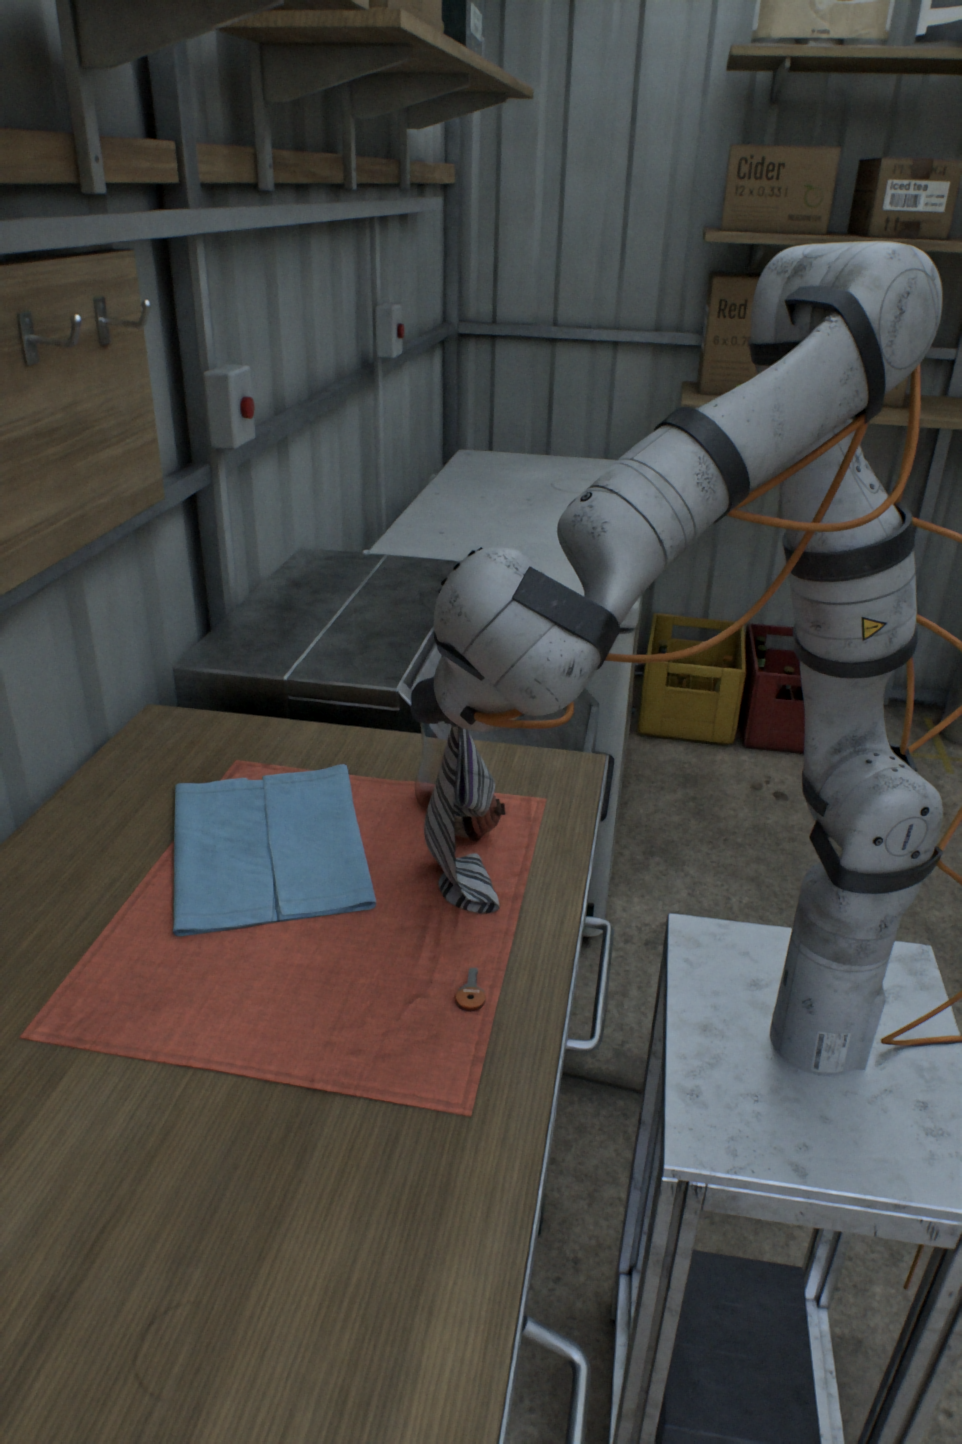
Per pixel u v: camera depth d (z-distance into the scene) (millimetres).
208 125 1519
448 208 2964
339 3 1144
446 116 2305
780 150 2522
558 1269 1632
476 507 2423
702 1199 909
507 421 3266
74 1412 593
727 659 3226
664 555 615
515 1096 809
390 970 932
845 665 782
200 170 1415
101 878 1044
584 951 2312
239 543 1811
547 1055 848
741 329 2772
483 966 939
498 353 3172
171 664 1565
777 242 2521
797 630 809
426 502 2450
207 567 1634
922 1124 942
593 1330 1546
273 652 1473
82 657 1335
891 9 2415
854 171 2771
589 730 1817
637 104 2791
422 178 2574
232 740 1304
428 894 1031
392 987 912
